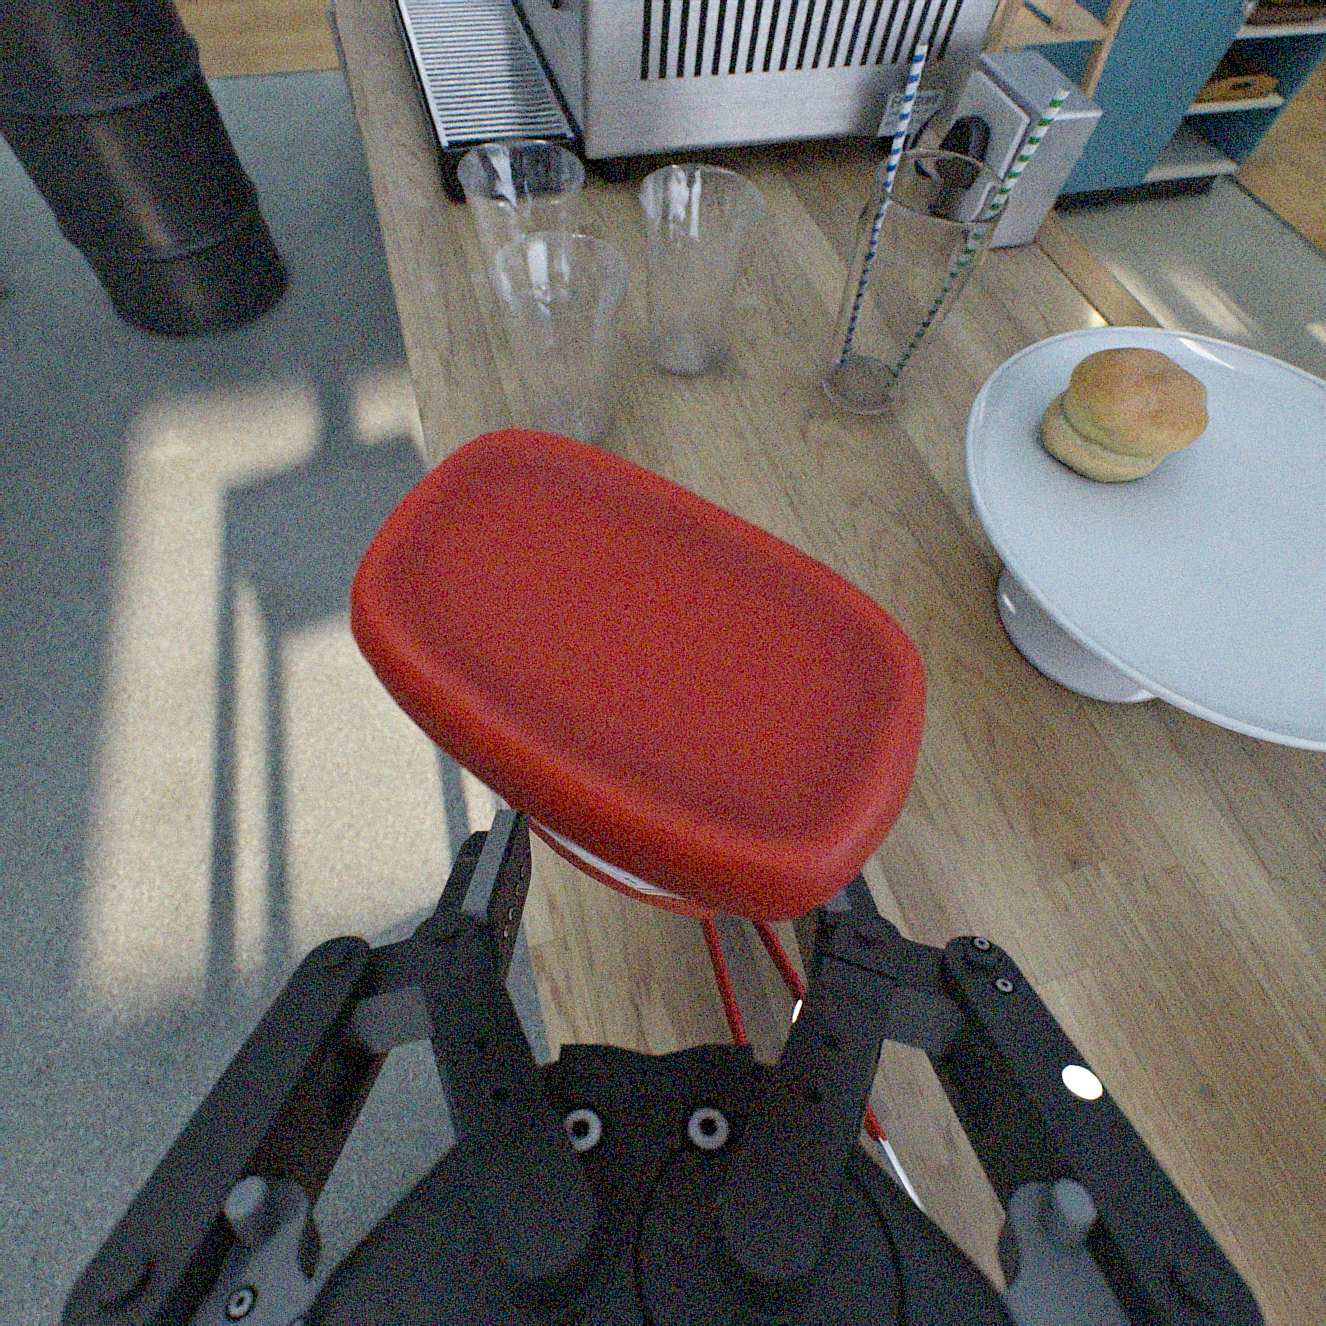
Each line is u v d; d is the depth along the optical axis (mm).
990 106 585
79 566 1475
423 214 617
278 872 1209
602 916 347
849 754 81
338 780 1293
